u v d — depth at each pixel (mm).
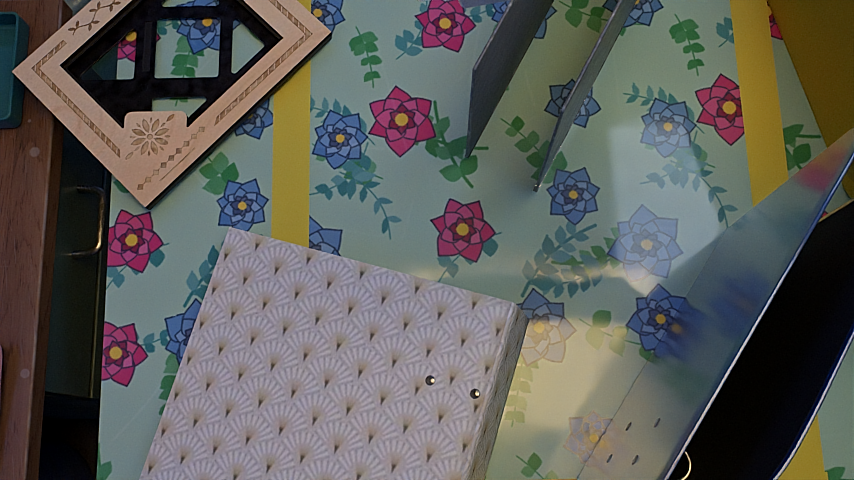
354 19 924
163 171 873
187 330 862
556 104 897
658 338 844
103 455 839
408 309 795
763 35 904
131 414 847
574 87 682
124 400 850
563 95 898
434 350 781
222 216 884
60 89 894
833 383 830
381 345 792
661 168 879
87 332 1063
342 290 813
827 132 867
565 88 900
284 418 793
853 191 851
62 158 1004
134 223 886
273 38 916
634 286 855
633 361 840
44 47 904
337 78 911
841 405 825
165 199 890
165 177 871
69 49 903
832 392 828
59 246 991
